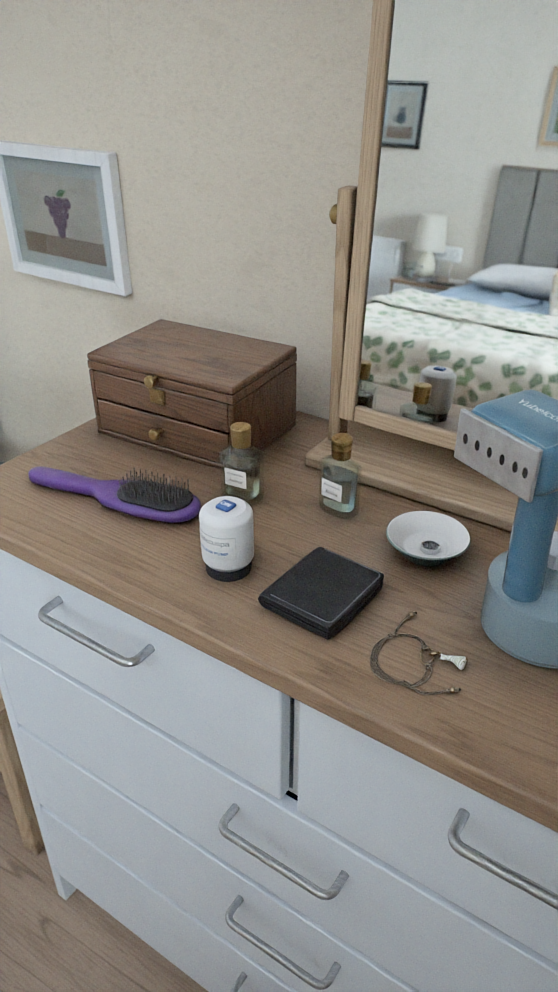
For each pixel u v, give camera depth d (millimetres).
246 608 727
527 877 611
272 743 736
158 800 942
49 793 1152
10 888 1372
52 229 1230
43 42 1083
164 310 1185
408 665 661
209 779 842
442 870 671
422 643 683
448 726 603
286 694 663
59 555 801
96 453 992
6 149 1196
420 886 711
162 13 954
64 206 1191
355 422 1027
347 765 682
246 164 983
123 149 1088
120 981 1238
